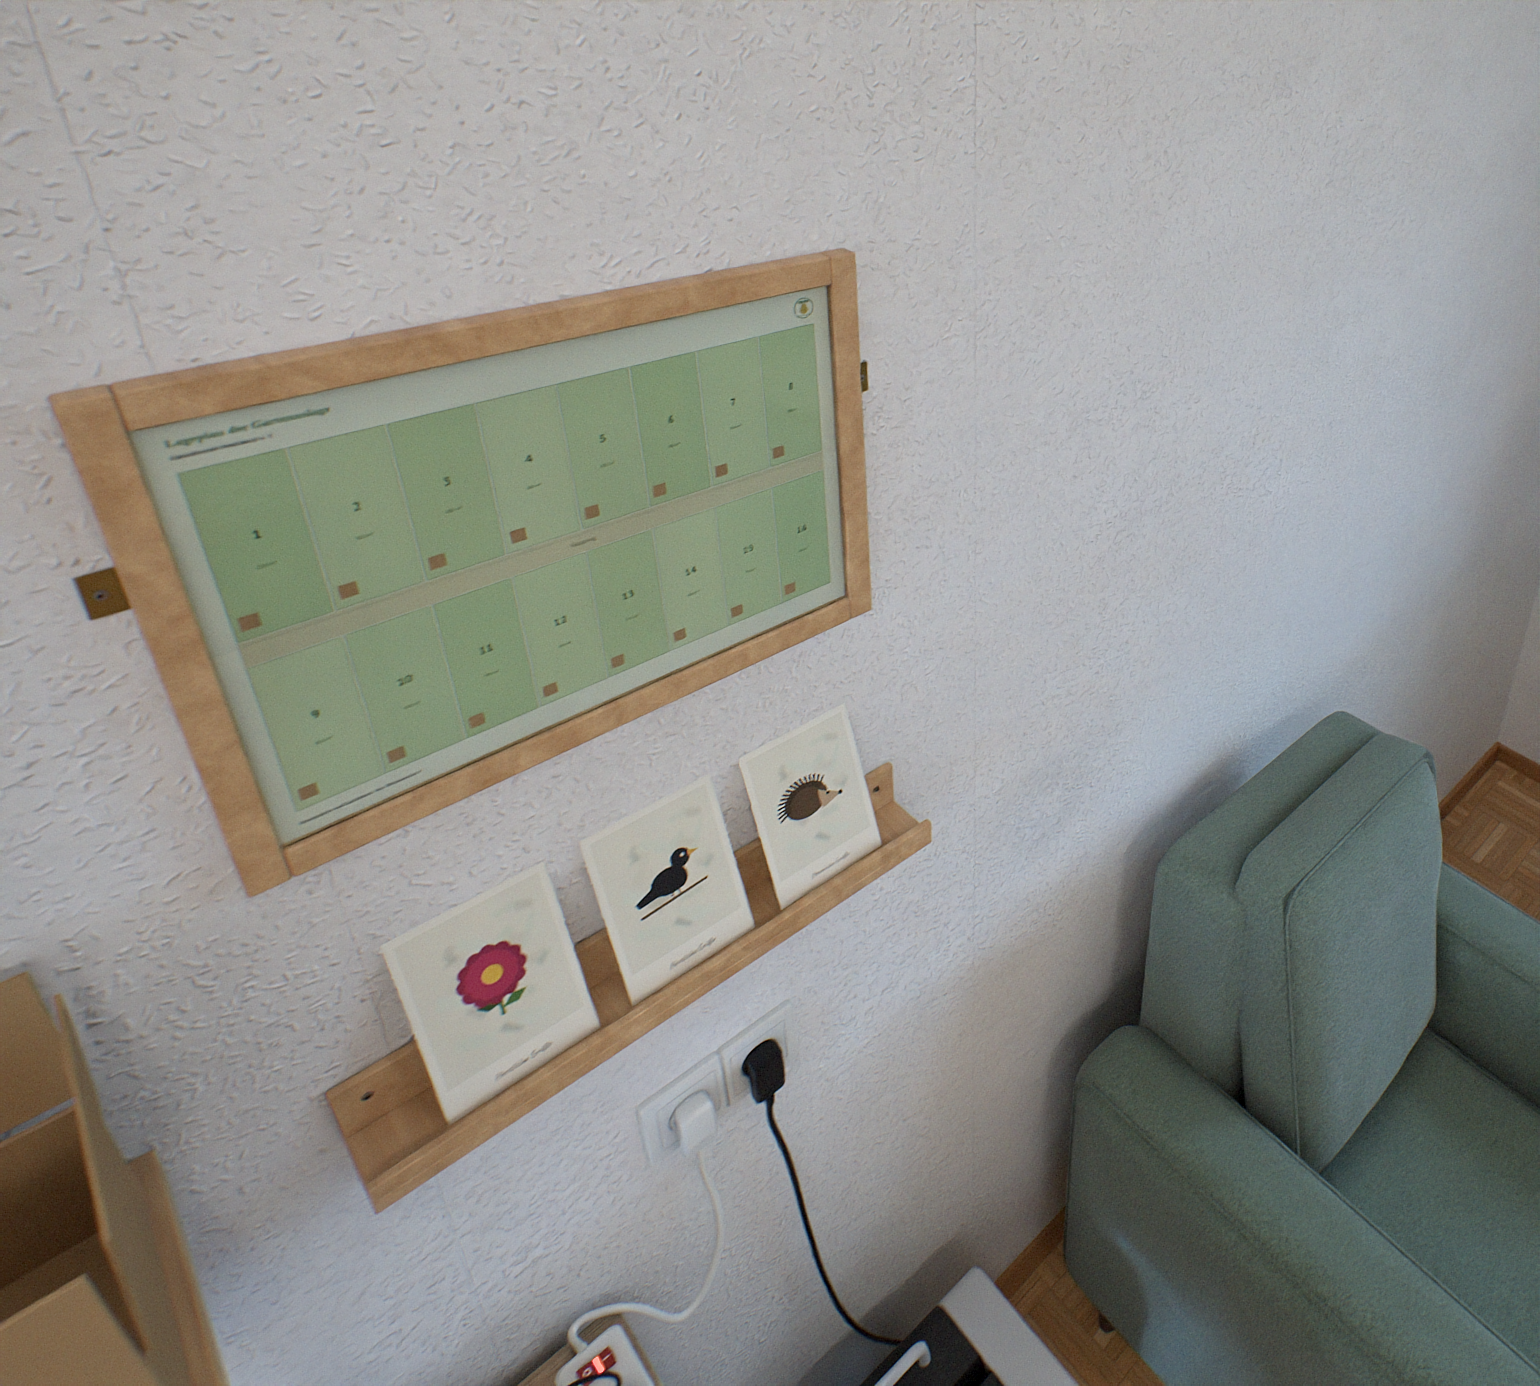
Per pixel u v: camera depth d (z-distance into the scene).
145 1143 0.668
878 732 1.039
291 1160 0.742
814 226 0.800
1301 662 1.730
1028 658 1.179
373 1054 0.761
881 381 0.896
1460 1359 1.129
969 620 1.083
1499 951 1.597
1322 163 1.284
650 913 0.868
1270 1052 1.331
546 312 0.661
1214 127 1.110
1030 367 1.025
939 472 0.982
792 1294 1.254
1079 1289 1.687
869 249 0.843
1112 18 0.952
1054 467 1.102
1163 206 1.091
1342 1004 1.329
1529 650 2.709
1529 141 1.711
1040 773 1.273
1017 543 1.099
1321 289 1.381
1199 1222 1.269
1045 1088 1.561
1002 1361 1.278
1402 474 1.779
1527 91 1.643
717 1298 1.150
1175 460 1.263
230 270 0.555
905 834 1.019
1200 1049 1.389
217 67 0.525
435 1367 0.897
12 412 0.512
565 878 0.830
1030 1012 1.451
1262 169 1.197
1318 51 1.201
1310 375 1.436
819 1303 1.304
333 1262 0.793
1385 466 1.717
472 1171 0.858
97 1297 0.458
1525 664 2.728
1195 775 1.582
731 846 0.947
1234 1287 1.248
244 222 0.552
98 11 0.488
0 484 0.518
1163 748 1.480
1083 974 1.529
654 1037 0.955
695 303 0.731
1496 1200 1.444
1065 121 0.952
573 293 0.686
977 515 1.040
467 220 0.628
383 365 0.605
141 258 0.528
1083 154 0.982
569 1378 0.917
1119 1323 1.473
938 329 0.924
